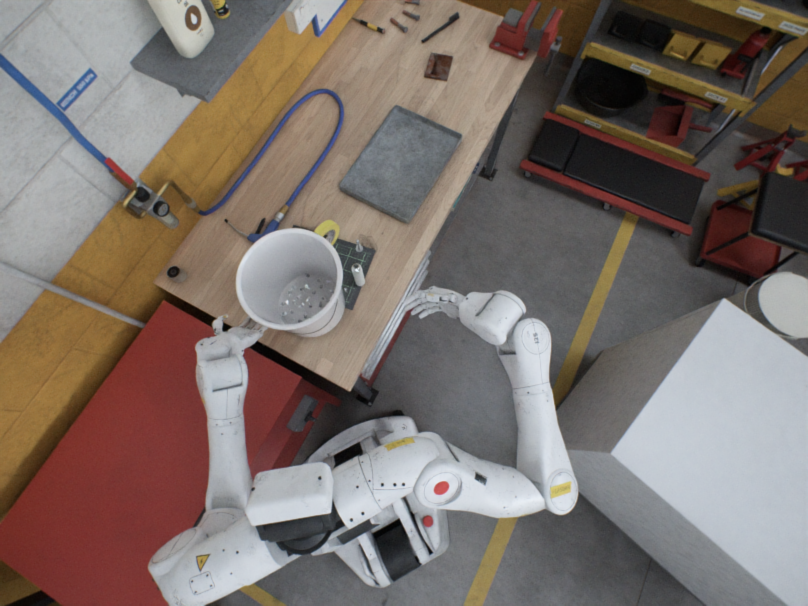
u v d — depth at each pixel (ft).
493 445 6.677
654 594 6.018
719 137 7.266
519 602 6.017
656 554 5.465
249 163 4.896
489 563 6.172
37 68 2.664
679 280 7.477
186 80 3.108
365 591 6.092
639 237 7.749
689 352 4.025
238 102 4.409
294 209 4.697
